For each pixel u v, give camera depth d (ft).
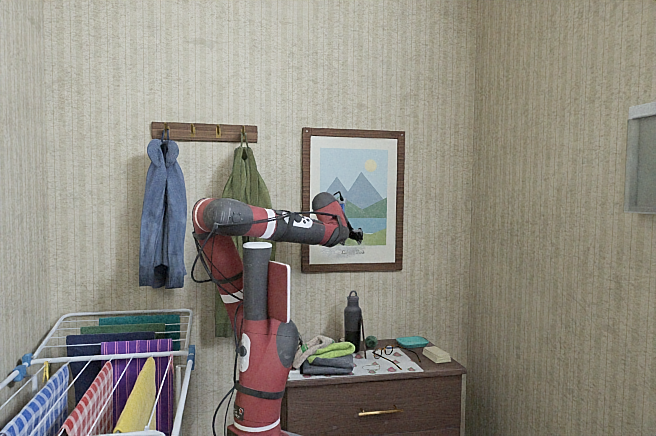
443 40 6.979
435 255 7.159
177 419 3.841
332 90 6.687
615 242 4.552
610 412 4.614
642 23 4.253
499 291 6.485
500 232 6.459
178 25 6.218
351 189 6.790
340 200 5.954
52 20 5.913
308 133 6.582
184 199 5.857
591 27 4.847
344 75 6.709
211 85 6.349
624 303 4.450
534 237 5.747
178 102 6.276
